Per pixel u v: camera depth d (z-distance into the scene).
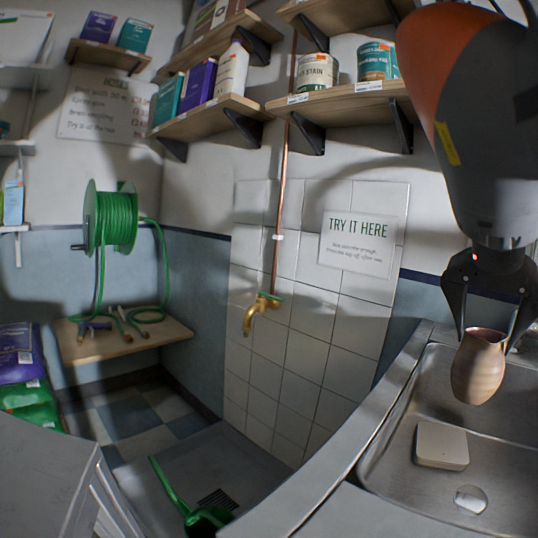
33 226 0.891
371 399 0.263
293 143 0.762
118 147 1.125
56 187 0.941
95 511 0.125
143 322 1.184
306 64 0.523
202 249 1.114
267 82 0.807
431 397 0.418
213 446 1.029
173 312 1.344
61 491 0.104
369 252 0.624
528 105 0.072
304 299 0.771
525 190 0.120
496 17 0.068
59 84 0.795
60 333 0.921
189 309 1.226
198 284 1.154
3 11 0.308
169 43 1.128
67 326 0.996
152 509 0.632
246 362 0.966
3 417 0.140
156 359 1.526
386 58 0.404
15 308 0.863
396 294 0.594
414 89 0.147
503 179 0.125
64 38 0.706
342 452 0.186
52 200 0.939
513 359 0.323
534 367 0.283
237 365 1.005
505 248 0.160
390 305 0.598
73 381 1.119
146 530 0.487
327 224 0.698
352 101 0.478
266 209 0.845
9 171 0.745
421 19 0.107
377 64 0.411
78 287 1.111
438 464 0.285
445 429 0.355
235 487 0.813
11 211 0.672
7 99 0.625
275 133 0.804
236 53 0.665
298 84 0.553
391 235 0.583
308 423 0.785
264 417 0.926
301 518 0.122
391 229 0.582
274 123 0.803
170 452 0.893
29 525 0.062
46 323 0.994
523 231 0.139
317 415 0.760
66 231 1.022
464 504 0.200
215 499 0.741
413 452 0.331
